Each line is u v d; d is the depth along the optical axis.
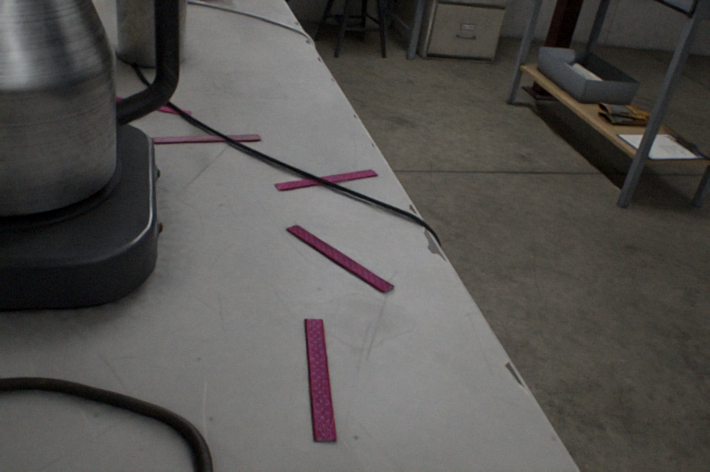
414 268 0.515
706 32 5.203
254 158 0.630
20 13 0.364
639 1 4.906
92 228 0.425
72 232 0.418
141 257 0.428
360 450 0.361
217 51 0.869
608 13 4.900
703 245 2.586
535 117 3.502
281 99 0.761
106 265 0.407
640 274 2.336
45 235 0.411
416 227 0.567
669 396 1.820
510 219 2.534
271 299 0.459
